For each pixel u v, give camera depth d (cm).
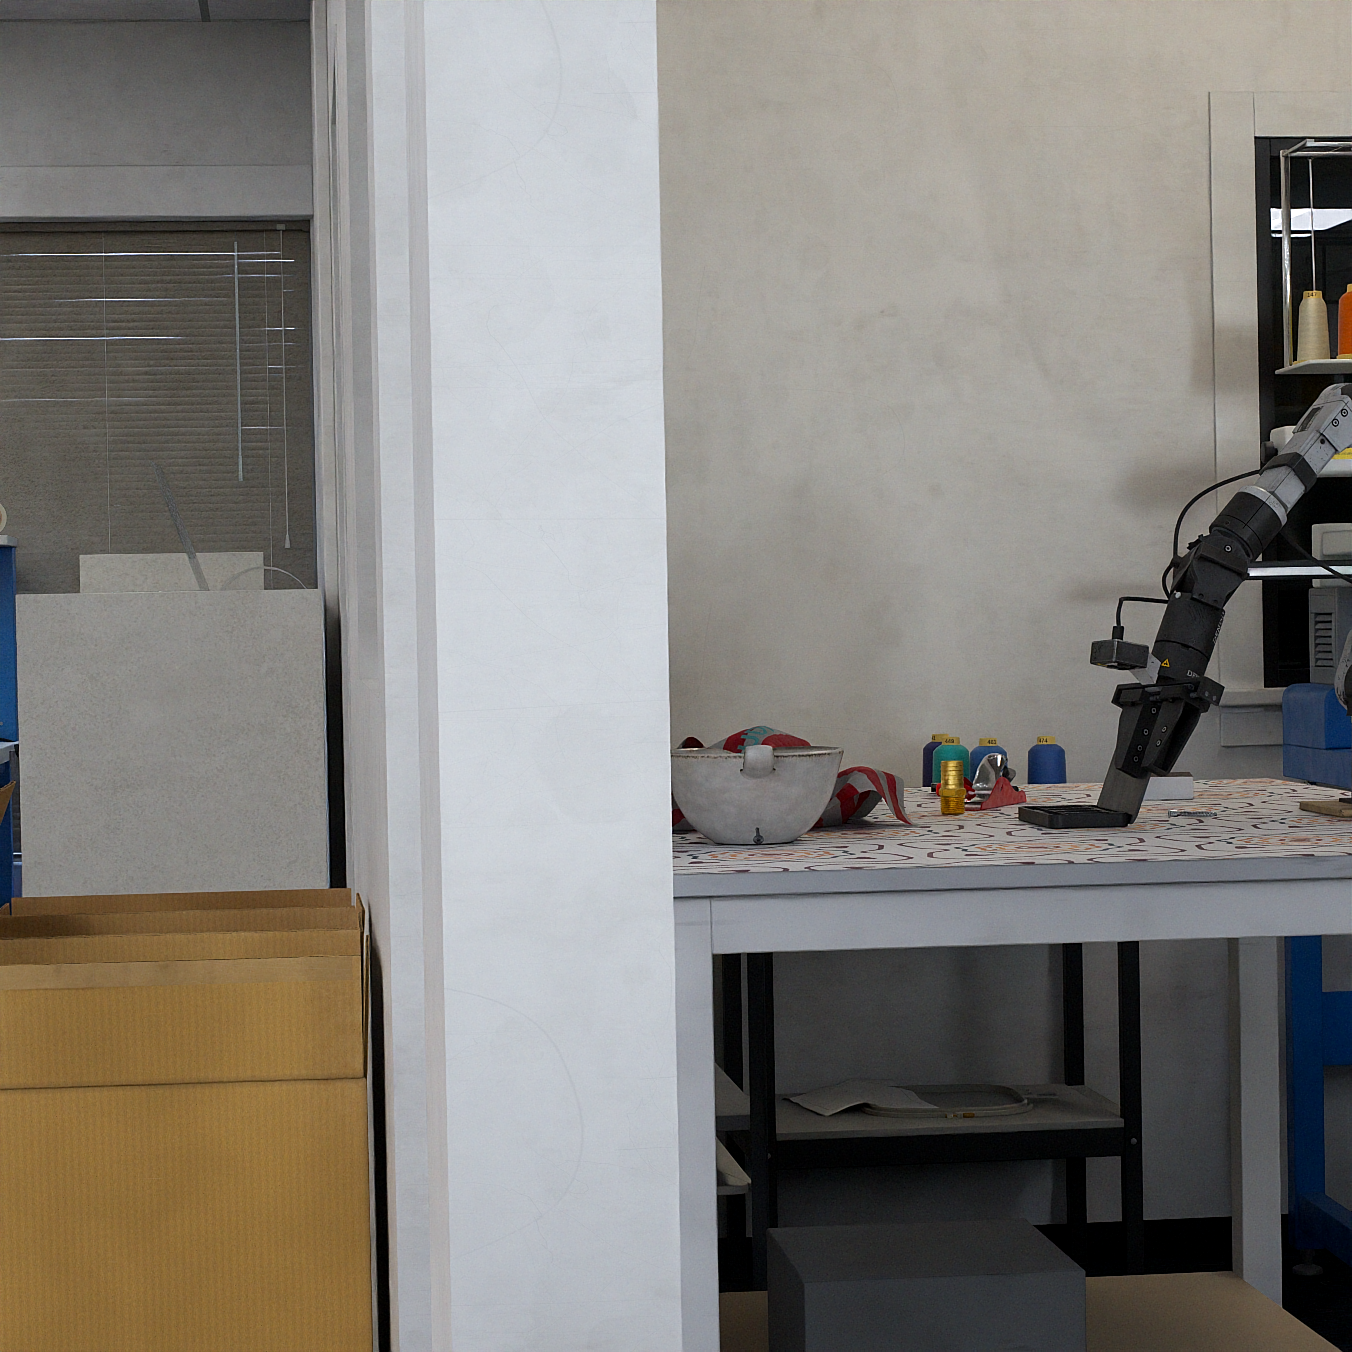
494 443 164.9
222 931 367.7
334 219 619.2
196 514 883.5
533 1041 165.7
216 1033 315.6
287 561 886.3
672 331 516.6
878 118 519.9
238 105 878.6
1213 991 528.7
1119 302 525.0
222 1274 316.8
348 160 429.8
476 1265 165.5
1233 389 526.6
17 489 877.5
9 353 876.5
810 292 519.1
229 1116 316.7
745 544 518.5
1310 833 302.5
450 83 164.4
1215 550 319.3
